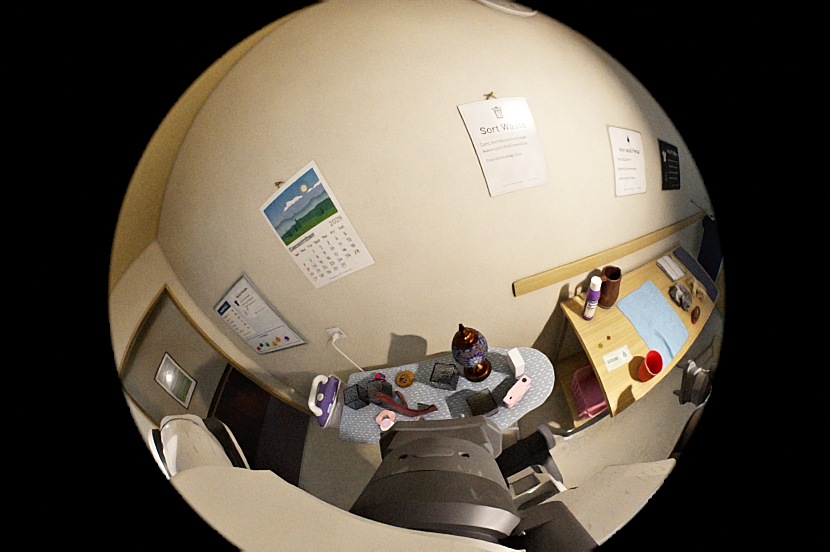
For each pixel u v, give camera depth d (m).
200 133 0.210
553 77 0.209
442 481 0.057
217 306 0.860
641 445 0.346
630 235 0.528
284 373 1.392
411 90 0.327
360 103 0.347
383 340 0.991
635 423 0.513
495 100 0.325
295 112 0.329
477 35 0.155
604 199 0.462
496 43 0.167
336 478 1.153
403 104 0.358
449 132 0.414
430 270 0.718
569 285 0.746
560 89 0.235
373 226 0.609
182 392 0.862
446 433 0.145
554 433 0.894
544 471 0.413
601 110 0.220
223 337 1.077
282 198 0.515
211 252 0.617
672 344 0.276
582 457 0.640
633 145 0.243
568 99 0.252
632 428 0.508
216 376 1.511
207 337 0.912
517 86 0.278
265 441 1.633
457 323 0.902
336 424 0.744
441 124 0.399
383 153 0.458
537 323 0.912
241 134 0.317
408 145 0.444
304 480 1.153
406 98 0.345
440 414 0.627
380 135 0.421
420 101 0.352
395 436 0.147
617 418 0.658
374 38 0.177
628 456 0.377
